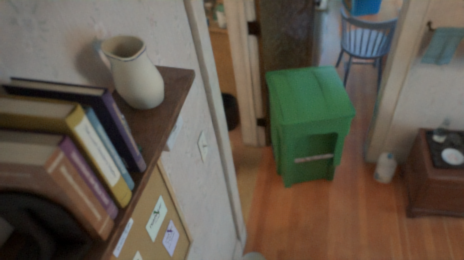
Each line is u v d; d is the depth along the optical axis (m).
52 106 0.469
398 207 2.708
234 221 2.096
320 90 2.262
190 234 1.290
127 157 0.615
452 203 2.478
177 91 0.791
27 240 0.546
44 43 0.599
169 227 1.102
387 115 2.588
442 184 2.339
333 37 4.210
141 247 0.940
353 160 2.993
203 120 1.385
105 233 0.556
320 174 2.801
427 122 2.640
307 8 2.775
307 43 3.045
